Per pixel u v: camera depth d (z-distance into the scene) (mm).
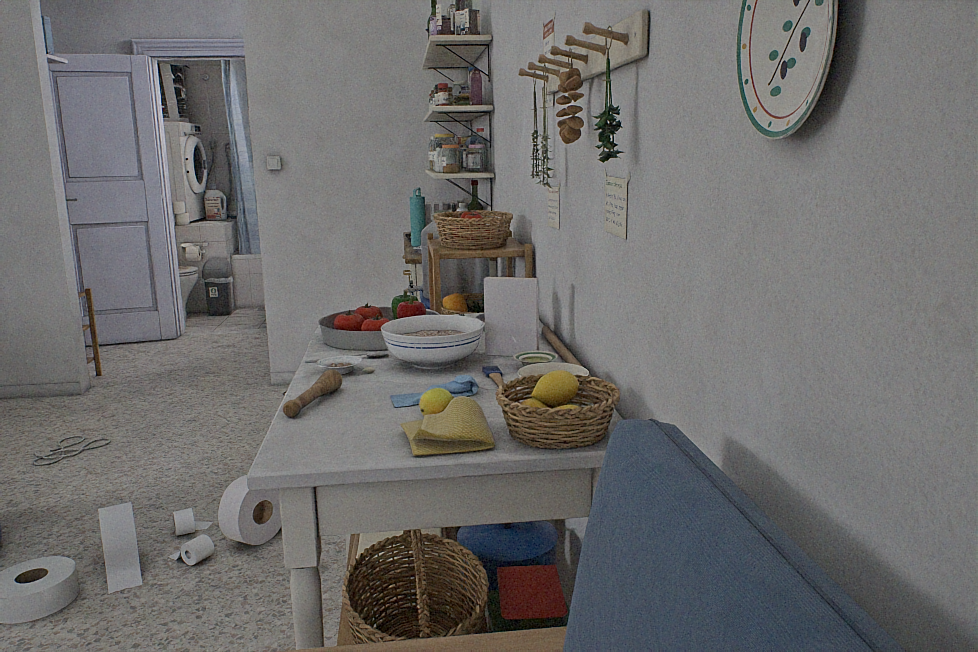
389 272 4463
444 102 3266
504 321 1881
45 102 4106
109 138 5314
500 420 1442
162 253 5552
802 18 749
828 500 754
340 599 2317
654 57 1203
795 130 750
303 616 1327
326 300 4455
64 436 3735
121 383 4602
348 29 4172
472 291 2933
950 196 569
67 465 3379
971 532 562
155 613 2264
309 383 1701
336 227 4378
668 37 1138
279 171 4281
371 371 1766
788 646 549
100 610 2285
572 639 992
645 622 764
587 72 1560
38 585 2271
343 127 4272
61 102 5184
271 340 4466
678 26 1096
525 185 2490
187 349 5390
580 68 1617
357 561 1694
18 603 2219
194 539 2547
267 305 4423
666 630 719
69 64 5151
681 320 1135
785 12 780
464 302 2530
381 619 1780
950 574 587
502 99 2941
